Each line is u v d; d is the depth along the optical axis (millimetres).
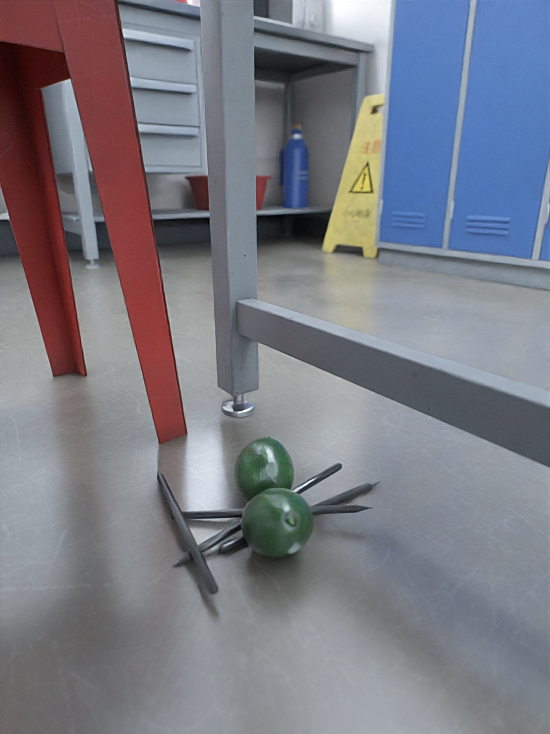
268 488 422
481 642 315
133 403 662
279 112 2658
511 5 1273
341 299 1261
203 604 344
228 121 503
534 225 1339
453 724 267
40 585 361
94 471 505
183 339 937
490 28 1327
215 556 389
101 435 578
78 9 413
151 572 373
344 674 295
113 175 461
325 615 335
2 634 322
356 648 311
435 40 1461
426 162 1569
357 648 311
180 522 406
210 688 287
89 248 1725
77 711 274
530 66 1266
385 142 1682
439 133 1512
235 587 359
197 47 1756
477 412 337
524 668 298
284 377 751
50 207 658
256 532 361
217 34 477
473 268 1534
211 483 484
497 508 446
